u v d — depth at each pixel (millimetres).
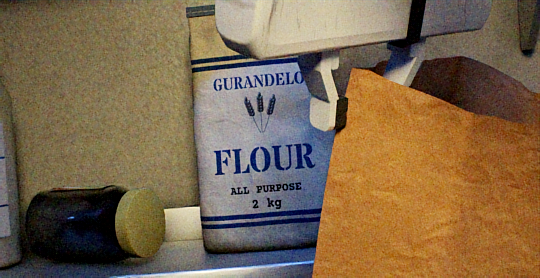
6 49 1209
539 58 1194
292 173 1021
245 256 1004
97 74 1207
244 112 1028
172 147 1207
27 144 1211
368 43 522
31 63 1208
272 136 1023
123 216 984
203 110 1039
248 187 1026
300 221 1026
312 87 530
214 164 1033
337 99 528
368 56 1199
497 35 1195
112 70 1206
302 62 523
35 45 1208
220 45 1045
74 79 1208
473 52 1196
